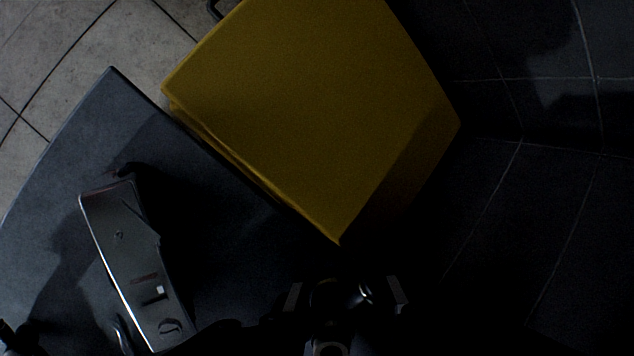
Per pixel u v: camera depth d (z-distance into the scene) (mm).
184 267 255
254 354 103
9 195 805
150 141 225
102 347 232
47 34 774
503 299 459
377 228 667
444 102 691
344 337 126
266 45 492
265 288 292
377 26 575
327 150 577
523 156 601
